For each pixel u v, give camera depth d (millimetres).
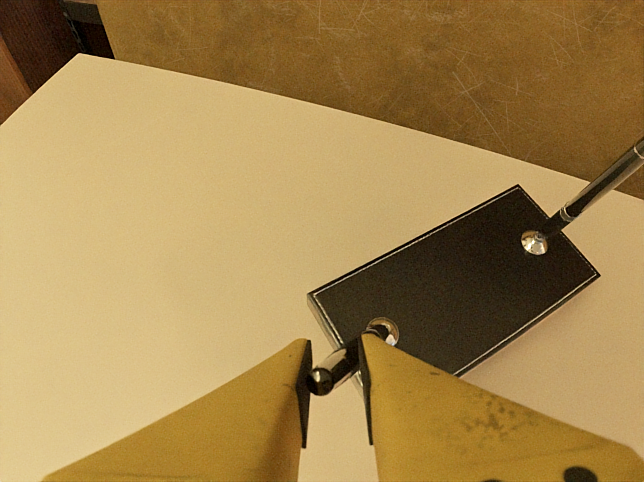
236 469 56
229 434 67
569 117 587
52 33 1018
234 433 67
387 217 405
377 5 591
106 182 440
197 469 56
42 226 410
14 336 344
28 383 321
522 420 63
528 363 324
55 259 387
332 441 298
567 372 318
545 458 51
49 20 993
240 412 75
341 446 295
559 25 501
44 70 1040
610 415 297
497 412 67
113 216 414
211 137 471
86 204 424
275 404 79
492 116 646
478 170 436
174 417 74
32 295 366
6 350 336
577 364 321
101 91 529
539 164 670
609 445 51
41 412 308
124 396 317
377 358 102
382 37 627
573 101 567
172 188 432
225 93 514
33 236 403
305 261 381
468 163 442
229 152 458
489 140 681
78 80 546
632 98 521
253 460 59
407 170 438
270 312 355
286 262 381
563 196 415
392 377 88
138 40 844
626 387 308
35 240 400
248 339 342
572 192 418
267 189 428
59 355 335
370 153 452
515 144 664
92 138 479
